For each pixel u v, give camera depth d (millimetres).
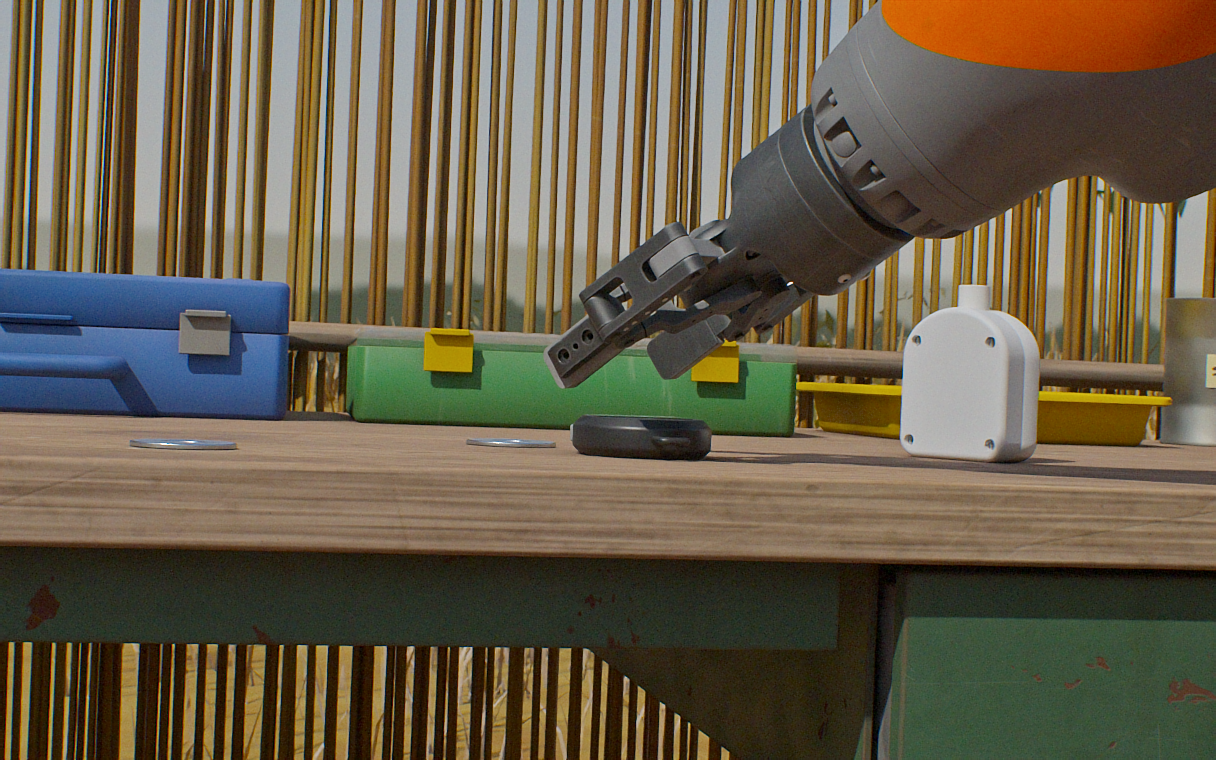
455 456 880
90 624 791
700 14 1574
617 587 833
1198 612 868
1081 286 1628
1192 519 851
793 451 1084
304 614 808
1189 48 775
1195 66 780
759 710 1018
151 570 796
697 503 808
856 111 840
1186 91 787
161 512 767
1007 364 1030
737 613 844
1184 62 778
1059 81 789
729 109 1573
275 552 805
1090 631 858
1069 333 1635
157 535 766
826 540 819
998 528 834
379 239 1517
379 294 1517
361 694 1527
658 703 1564
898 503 825
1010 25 787
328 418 1328
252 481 773
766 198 881
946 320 1054
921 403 1064
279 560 806
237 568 802
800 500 817
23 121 1464
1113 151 813
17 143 1464
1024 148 817
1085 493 841
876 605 866
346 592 811
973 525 832
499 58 1544
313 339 1482
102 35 1479
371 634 813
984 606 848
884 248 883
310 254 1504
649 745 1563
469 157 1531
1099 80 784
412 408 1267
